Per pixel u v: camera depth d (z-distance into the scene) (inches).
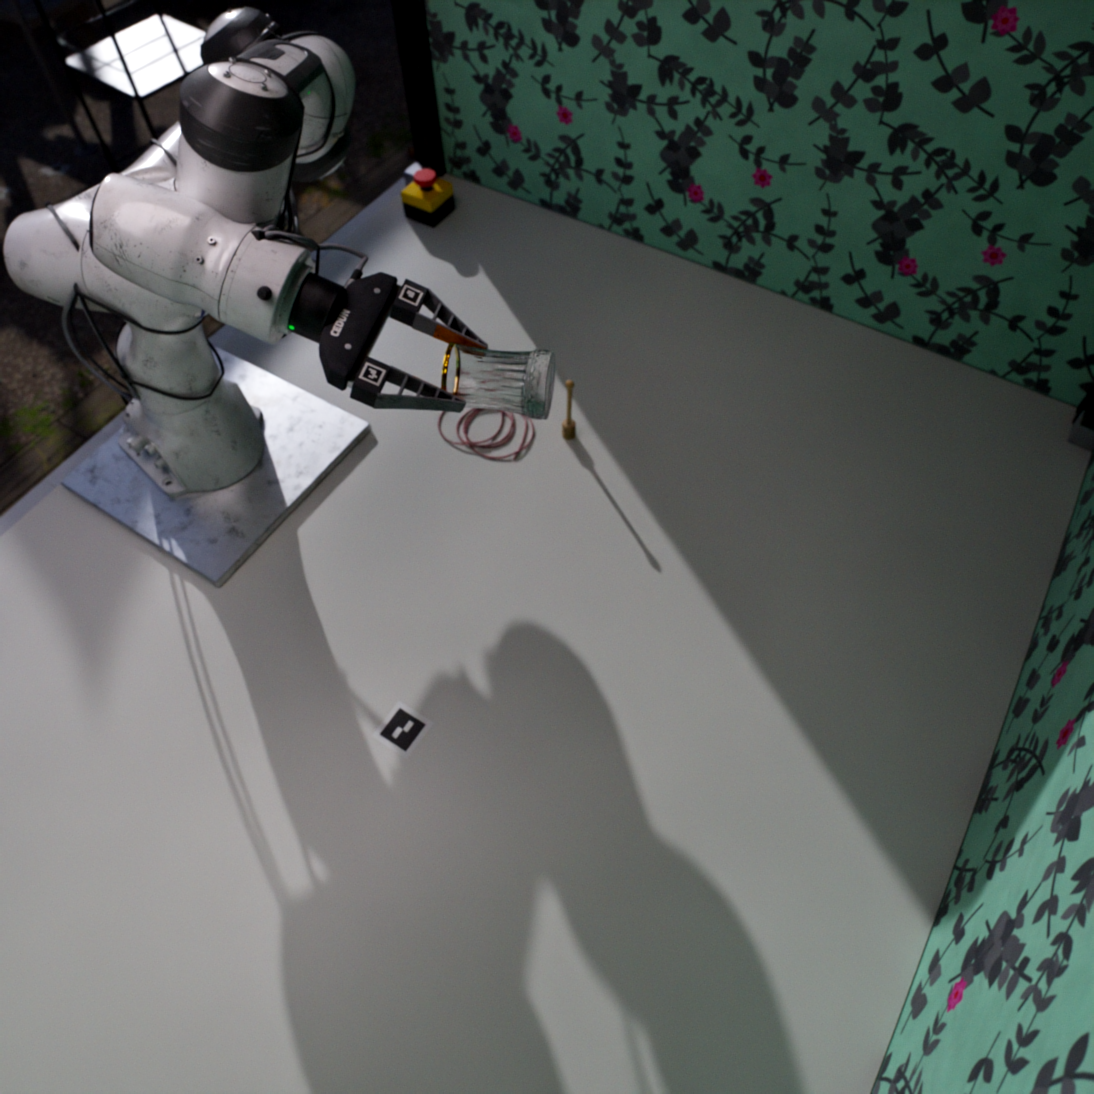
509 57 51.96
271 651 40.46
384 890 34.17
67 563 43.62
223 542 43.46
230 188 27.55
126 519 44.46
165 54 97.20
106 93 134.67
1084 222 40.45
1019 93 37.92
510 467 46.46
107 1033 31.33
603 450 46.98
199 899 34.09
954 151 41.51
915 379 49.50
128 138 126.43
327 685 39.39
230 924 33.53
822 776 36.36
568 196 57.75
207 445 43.38
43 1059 30.82
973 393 48.78
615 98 50.05
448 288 55.07
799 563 42.51
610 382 49.91
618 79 48.99
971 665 39.09
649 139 50.88
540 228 58.44
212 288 26.56
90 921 33.65
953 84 39.24
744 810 35.64
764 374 49.99
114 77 94.53
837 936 32.72
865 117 42.75
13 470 89.47
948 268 46.29
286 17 147.78
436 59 55.15
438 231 58.55
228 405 43.41
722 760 36.90
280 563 43.29
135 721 38.57
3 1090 30.23
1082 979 19.87
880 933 32.73
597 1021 31.30
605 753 37.22
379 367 27.79
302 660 40.15
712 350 51.23
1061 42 35.49
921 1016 28.97
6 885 34.48
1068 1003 19.92
